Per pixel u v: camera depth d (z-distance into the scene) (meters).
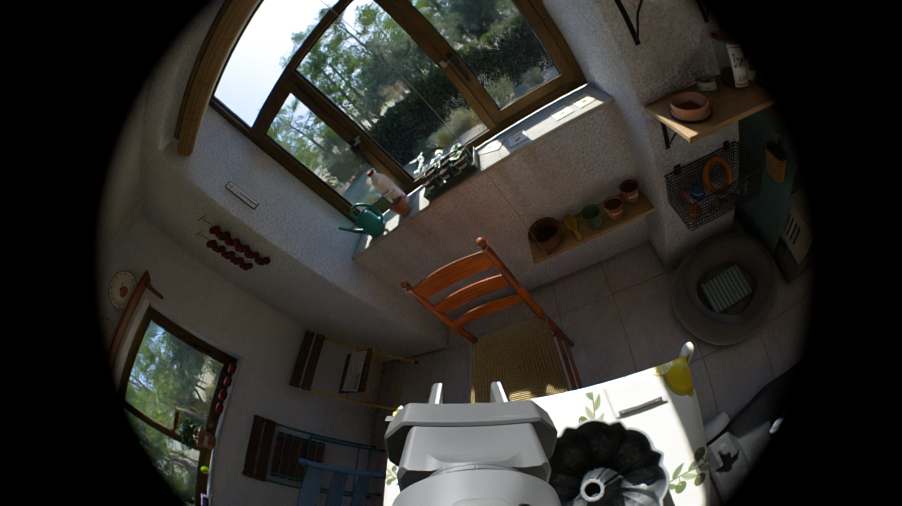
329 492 0.741
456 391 1.590
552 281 1.599
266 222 1.091
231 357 1.331
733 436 0.429
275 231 1.122
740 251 0.734
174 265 1.063
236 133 1.035
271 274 1.287
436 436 0.137
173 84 0.436
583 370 1.168
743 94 0.311
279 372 1.459
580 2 0.432
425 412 0.160
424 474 0.109
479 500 0.072
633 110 0.640
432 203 1.159
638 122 0.658
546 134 0.879
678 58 0.418
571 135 0.894
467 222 1.272
